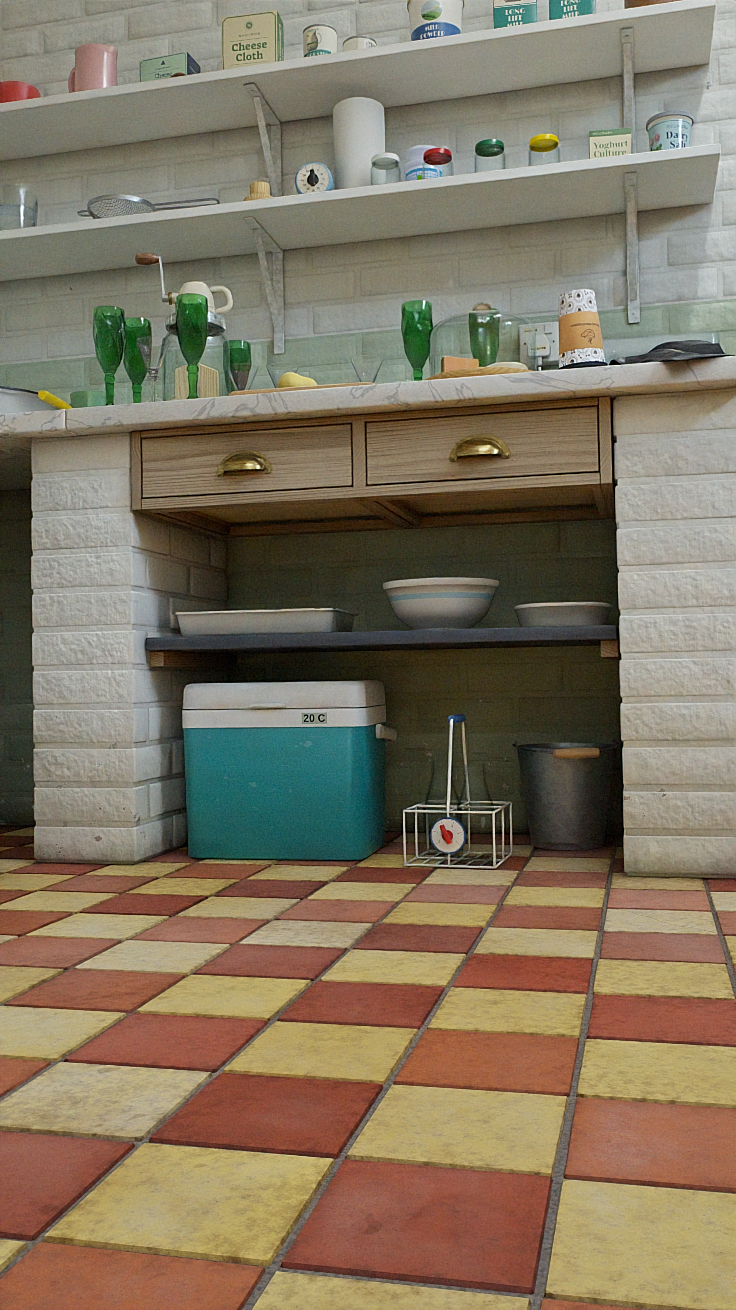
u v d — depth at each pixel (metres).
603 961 1.375
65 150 2.779
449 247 2.562
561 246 2.506
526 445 1.986
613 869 2.022
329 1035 1.105
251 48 2.548
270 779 2.188
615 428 1.961
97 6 2.780
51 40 2.808
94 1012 1.198
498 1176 0.788
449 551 2.548
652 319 2.454
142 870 2.097
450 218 2.482
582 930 1.543
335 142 2.486
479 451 1.978
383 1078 0.986
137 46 2.753
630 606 1.948
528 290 2.519
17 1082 0.993
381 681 2.578
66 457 2.205
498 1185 0.774
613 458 2.081
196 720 2.218
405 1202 0.751
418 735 2.556
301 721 2.175
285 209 2.420
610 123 2.484
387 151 2.601
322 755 2.168
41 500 2.216
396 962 1.386
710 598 1.918
